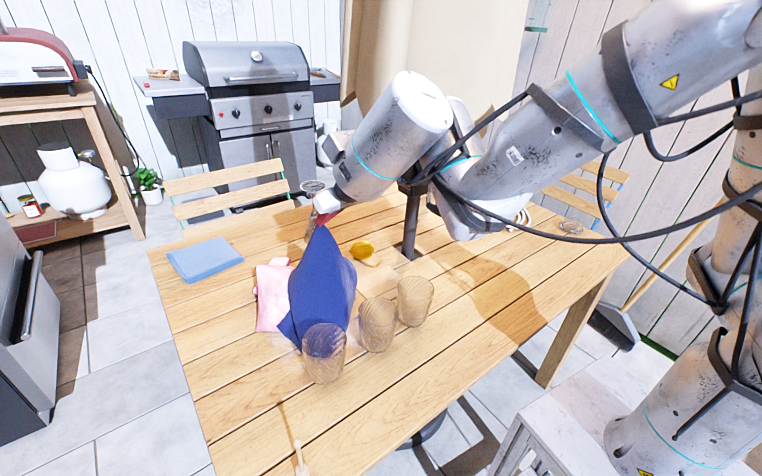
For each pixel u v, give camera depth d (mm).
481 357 729
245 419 593
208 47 1954
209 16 2385
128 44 2198
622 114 342
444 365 707
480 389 1469
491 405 1412
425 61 614
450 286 911
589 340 1729
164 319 1679
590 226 1778
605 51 339
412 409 626
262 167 1307
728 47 287
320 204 591
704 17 286
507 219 433
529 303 875
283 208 1361
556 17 1615
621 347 1684
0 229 1262
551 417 684
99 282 1861
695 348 508
